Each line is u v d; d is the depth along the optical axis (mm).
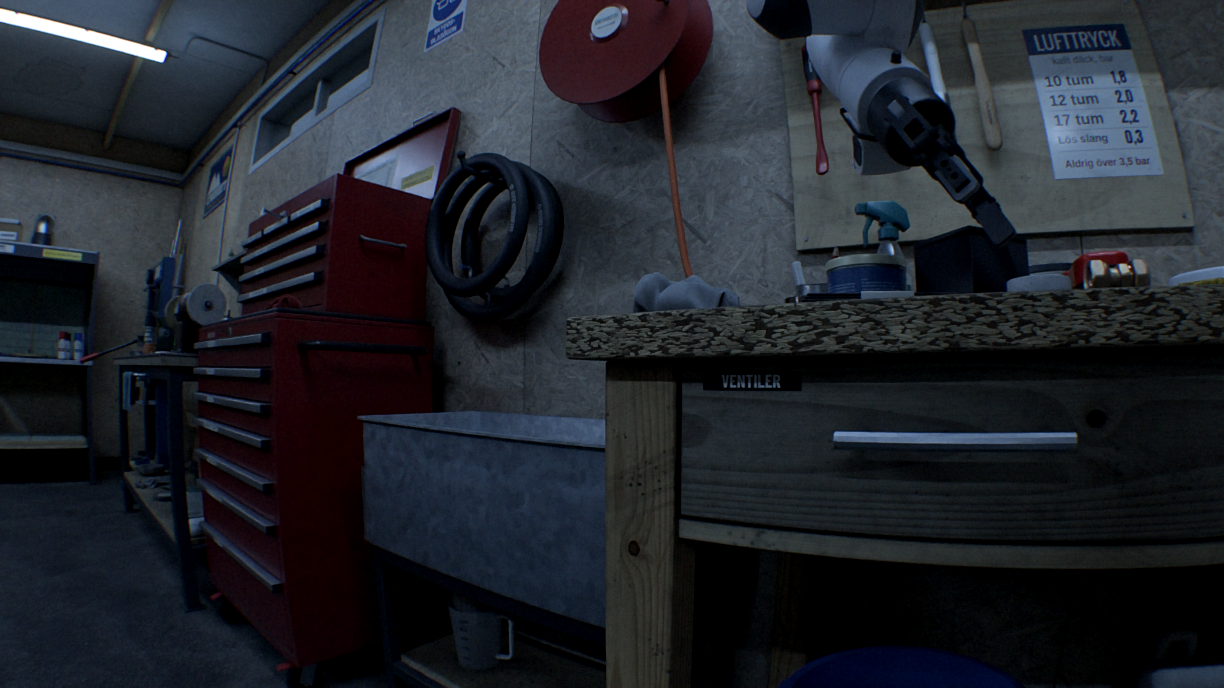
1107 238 699
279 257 1395
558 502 778
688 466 442
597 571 736
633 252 1207
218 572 1356
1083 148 706
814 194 978
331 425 1182
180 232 3668
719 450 429
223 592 1337
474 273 1398
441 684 973
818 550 383
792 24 458
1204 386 236
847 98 494
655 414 459
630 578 464
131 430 3384
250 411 1151
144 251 3506
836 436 341
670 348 421
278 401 1071
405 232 1409
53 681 762
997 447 285
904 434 319
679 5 957
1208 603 542
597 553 737
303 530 1096
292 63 2392
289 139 2338
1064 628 691
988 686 500
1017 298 289
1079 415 287
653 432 459
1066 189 727
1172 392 250
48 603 1103
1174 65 601
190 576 1420
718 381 432
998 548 312
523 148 1411
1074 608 687
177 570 1691
